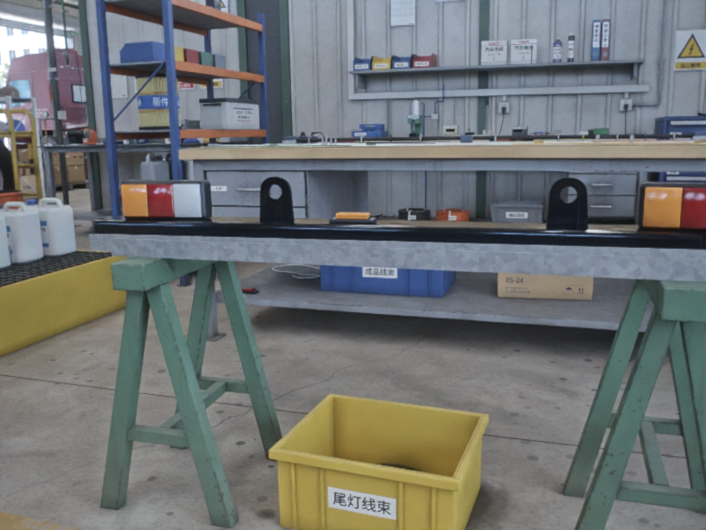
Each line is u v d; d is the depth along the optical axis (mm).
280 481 1538
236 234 1653
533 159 2438
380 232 1550
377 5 5646
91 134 6336
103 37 3947
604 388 1590
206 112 4612
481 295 2960
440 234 1513
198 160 2863
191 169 4499
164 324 1492
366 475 1436
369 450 1814
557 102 5355
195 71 4091
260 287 3186
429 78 5631
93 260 3364
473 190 5700
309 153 2659
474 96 5546
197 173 2877
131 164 6687
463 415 1696
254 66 6093
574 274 1230
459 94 5524
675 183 1395
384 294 3008
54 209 3426
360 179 3419
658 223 1405
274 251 1399
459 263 1289
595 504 1304
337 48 5810
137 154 6656
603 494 1295
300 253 1382
